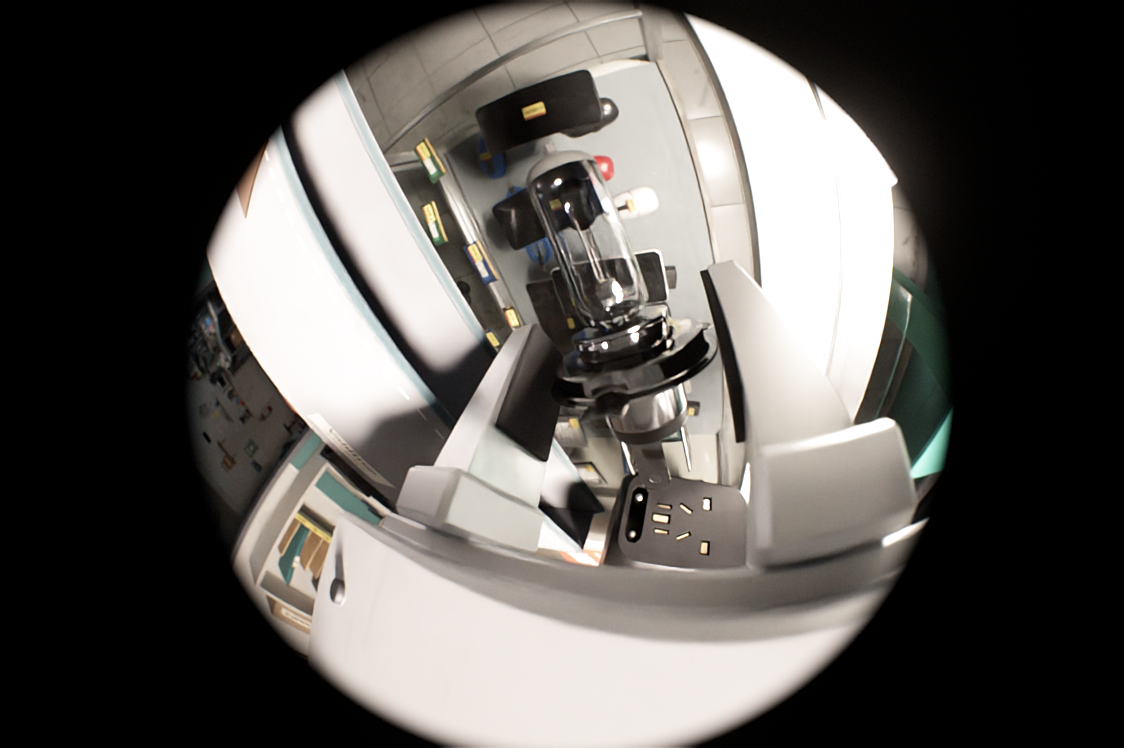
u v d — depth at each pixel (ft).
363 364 0.286
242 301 0.334
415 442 0.381
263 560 1.891
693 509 0.384
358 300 0.222
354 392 0.349
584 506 0.590
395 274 0.314
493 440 0.191
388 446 0.446
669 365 0.170
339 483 4.136
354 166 0.216
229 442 9.747
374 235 0.279
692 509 0.384
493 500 0.175
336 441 0.618
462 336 0.353
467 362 0.384
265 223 0.177
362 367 0.292
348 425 0.468
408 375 0.270
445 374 0.418
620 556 0.343
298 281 0.226
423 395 0.284
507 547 0.177
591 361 0.210
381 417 0.368
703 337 0.189
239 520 8.492
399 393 0.299
